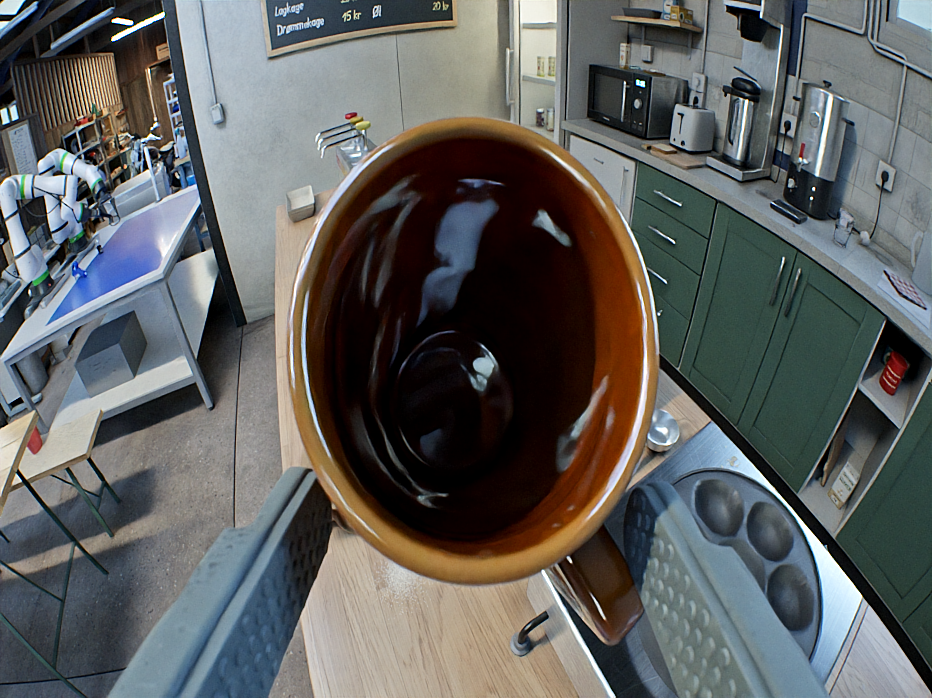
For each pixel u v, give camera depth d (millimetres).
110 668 912
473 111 2621
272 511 75
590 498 73
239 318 2500
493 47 2457
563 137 2264
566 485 98
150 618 1101
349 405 129
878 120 886
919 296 724
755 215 1191
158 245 1795
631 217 1899
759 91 1245
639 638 275
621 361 88
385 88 2294
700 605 57
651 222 1755
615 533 349
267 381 2103
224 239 2230
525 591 390
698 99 1759
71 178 1505
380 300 150
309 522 82
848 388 938
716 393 1582
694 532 72
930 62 562
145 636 1045
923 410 642
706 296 1537
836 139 975
